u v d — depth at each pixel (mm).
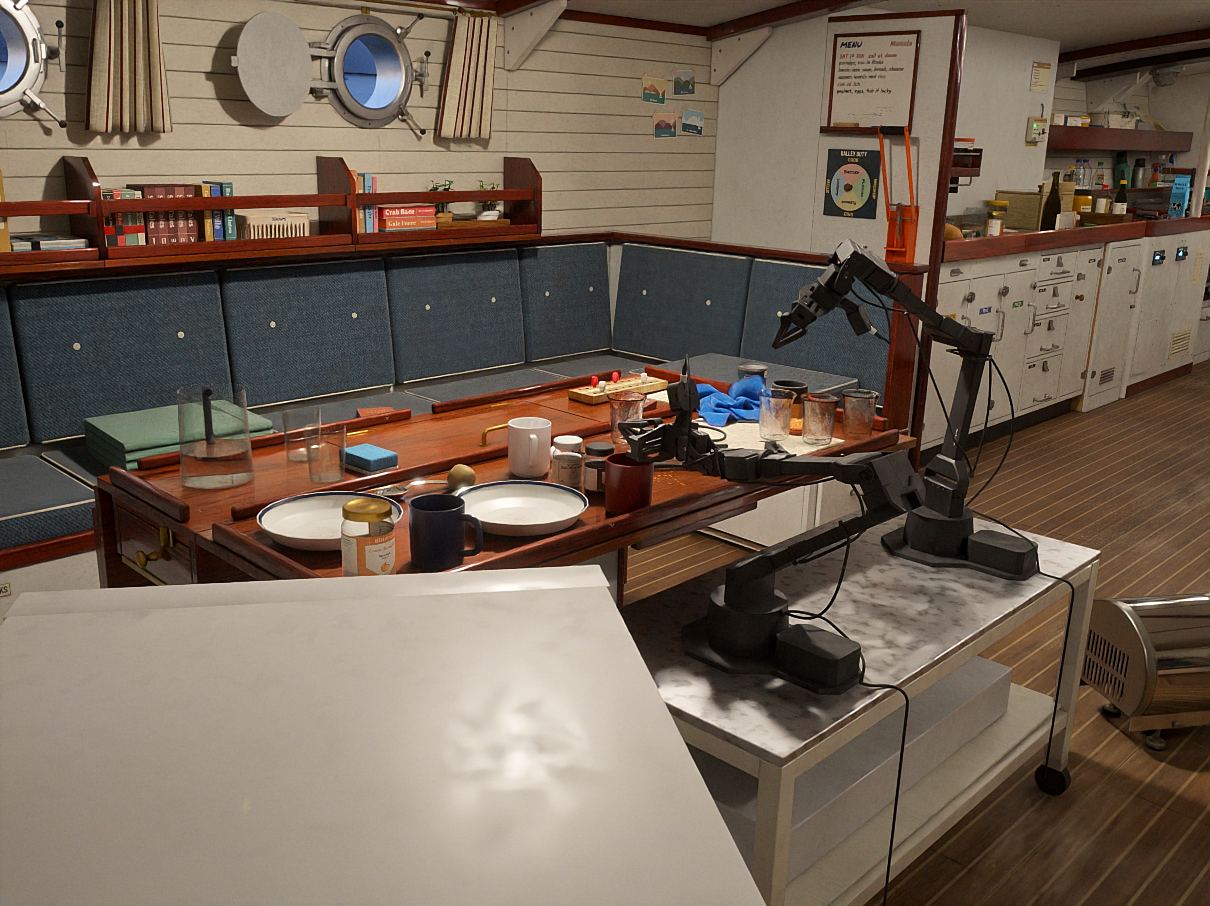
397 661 1027
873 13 4721
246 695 958
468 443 2237
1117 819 2312
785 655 1687
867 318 2009
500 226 3979
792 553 1666
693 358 4063
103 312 3169
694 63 4803
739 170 4951
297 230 3472
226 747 878
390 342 3869
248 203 3289
